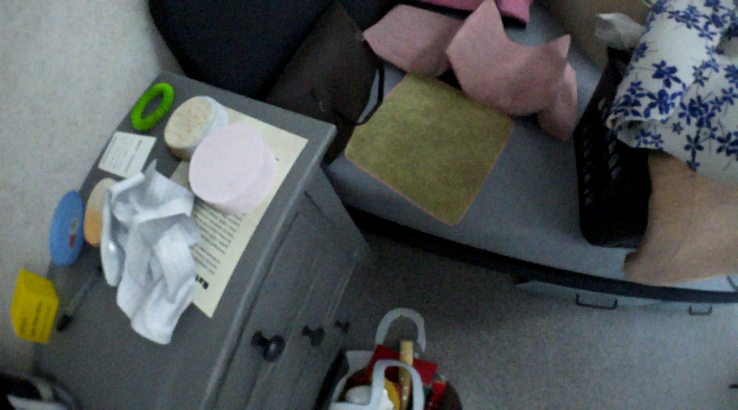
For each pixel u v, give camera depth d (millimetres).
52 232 131
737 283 395
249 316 203
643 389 546
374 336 744
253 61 414
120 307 134
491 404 609
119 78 246
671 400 474
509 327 760
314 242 327
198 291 162
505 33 833
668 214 236
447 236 589
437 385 628
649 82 241
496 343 731
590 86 718
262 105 269
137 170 216
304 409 419
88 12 166
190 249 180
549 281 629
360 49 581
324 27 517
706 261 235
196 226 185
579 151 554
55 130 153
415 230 620
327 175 568
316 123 258
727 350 510
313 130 253
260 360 230
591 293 660
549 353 697
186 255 154
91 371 78
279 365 274
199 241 185
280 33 456
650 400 507
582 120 554
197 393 113
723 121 181
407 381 629
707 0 220
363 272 649
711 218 209
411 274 864
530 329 751
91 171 207
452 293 830
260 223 201
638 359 627
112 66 230
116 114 254
